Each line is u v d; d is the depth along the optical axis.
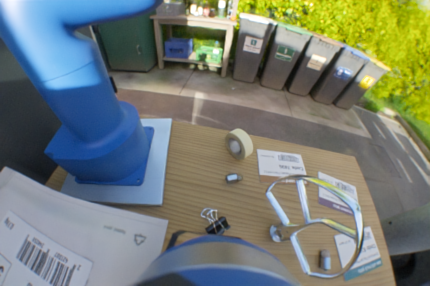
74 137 0.160
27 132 0.176
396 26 1.831
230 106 1.863
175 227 0.196
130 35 1.751
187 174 0.253
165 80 2.146
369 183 1.306
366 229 0.202
